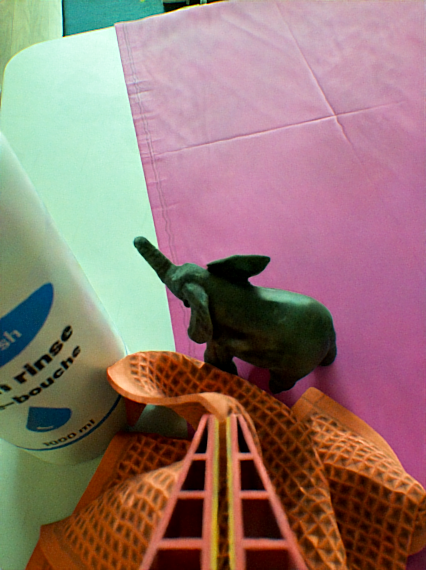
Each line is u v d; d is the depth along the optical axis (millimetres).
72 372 198
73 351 193
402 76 436
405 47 459
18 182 145
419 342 293
